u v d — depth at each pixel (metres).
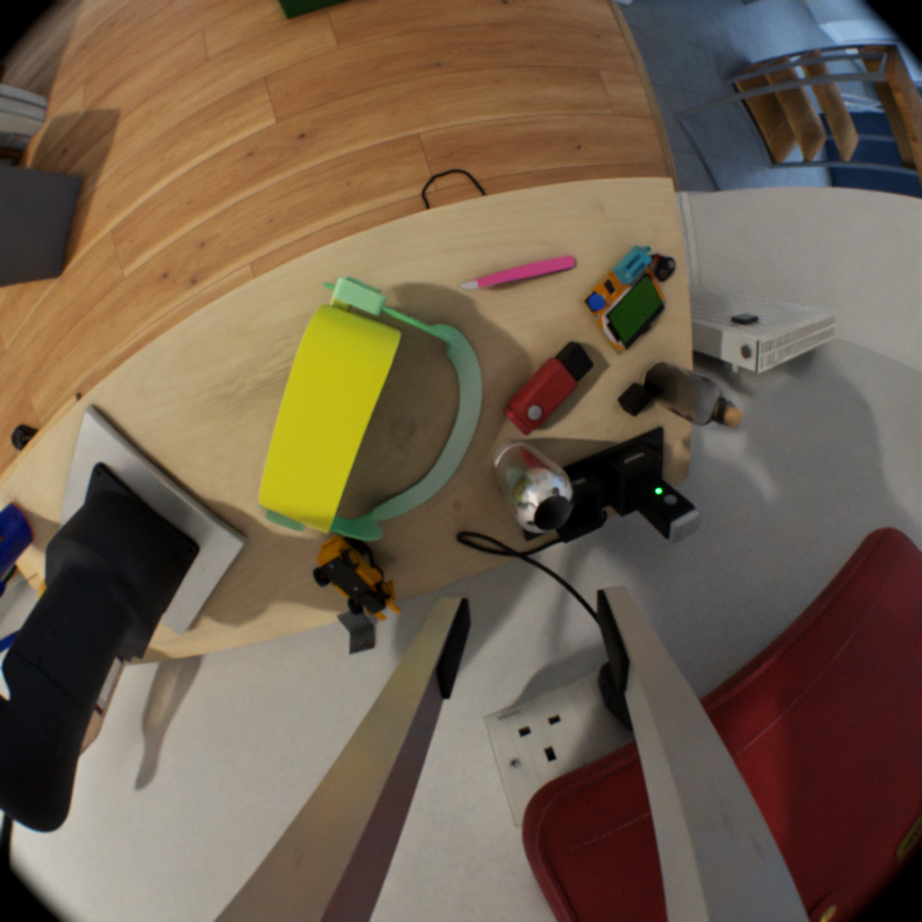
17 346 0.639
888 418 0.299
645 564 0.321
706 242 0.922
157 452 0.232
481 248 0.227
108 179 0.567
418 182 0.875
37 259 0.474
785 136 0.821
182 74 0.483
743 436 0.422
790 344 0.468
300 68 0.614
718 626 0.235
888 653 0.061
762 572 0.254
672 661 0.056
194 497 0.256
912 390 0.303
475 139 0.840
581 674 0.252
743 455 0.392
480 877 0.134
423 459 0.287
